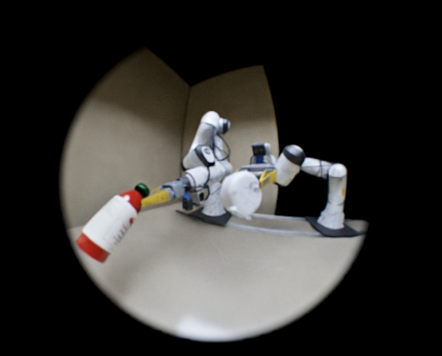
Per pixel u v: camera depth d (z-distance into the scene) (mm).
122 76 489
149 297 119
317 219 481
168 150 1423
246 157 1213
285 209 1024
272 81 922
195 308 120
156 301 115
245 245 377
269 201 1112
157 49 585
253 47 636
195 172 326
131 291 115
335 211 335
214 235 462
